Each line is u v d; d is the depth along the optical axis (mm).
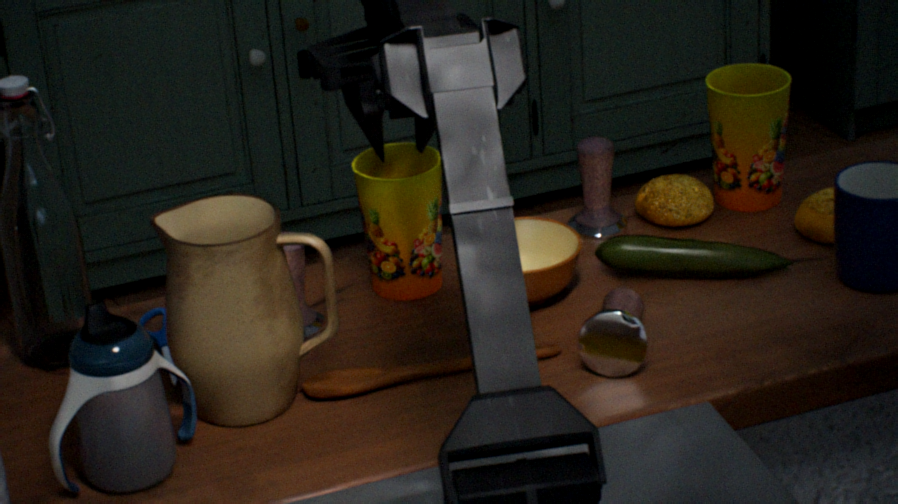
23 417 1667
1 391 1708
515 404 1253
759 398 1643
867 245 1733
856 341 1685
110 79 3749
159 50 3758
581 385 1651
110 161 3816
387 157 1815
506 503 1236
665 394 1629
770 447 1735
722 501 1449
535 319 1757
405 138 4016
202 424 1637
